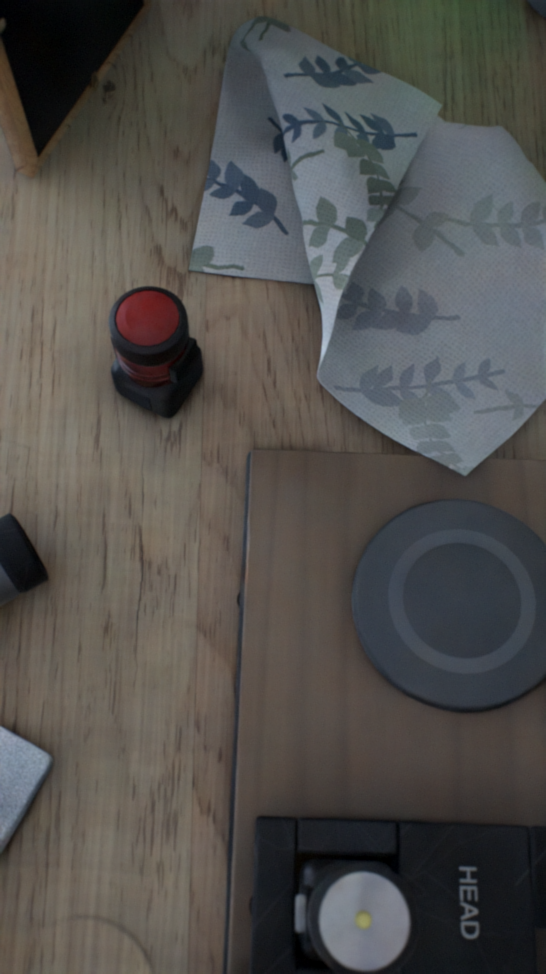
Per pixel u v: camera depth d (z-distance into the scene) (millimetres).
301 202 449
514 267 453
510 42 524
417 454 437
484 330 456
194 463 433
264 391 447
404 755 375
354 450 437
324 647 389
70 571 415
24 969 360
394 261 460
